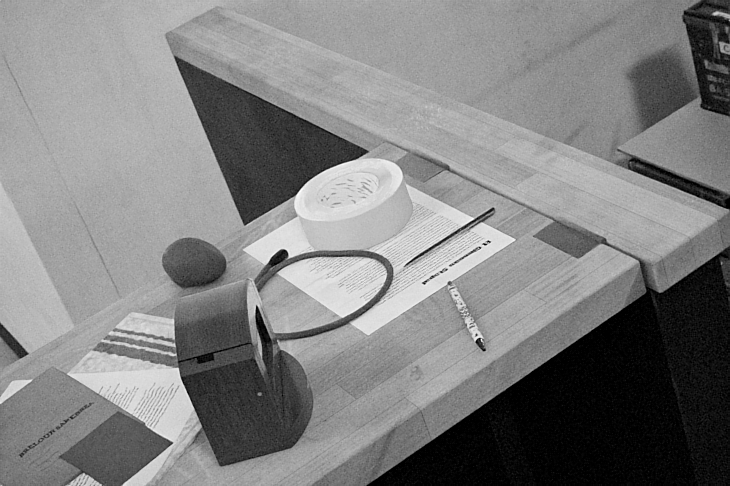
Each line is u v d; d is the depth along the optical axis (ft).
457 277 5.262
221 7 8.300
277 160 7.733
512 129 6.063
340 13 8.808
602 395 5.887
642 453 5.860
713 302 5.289
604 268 5.035
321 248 5.679
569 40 9.832
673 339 5.237
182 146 8.527
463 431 6.759
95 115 8.172
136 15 8.110
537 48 9.707
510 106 9.744
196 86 8.233
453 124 6.259
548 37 9.727
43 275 8.473
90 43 8.018
